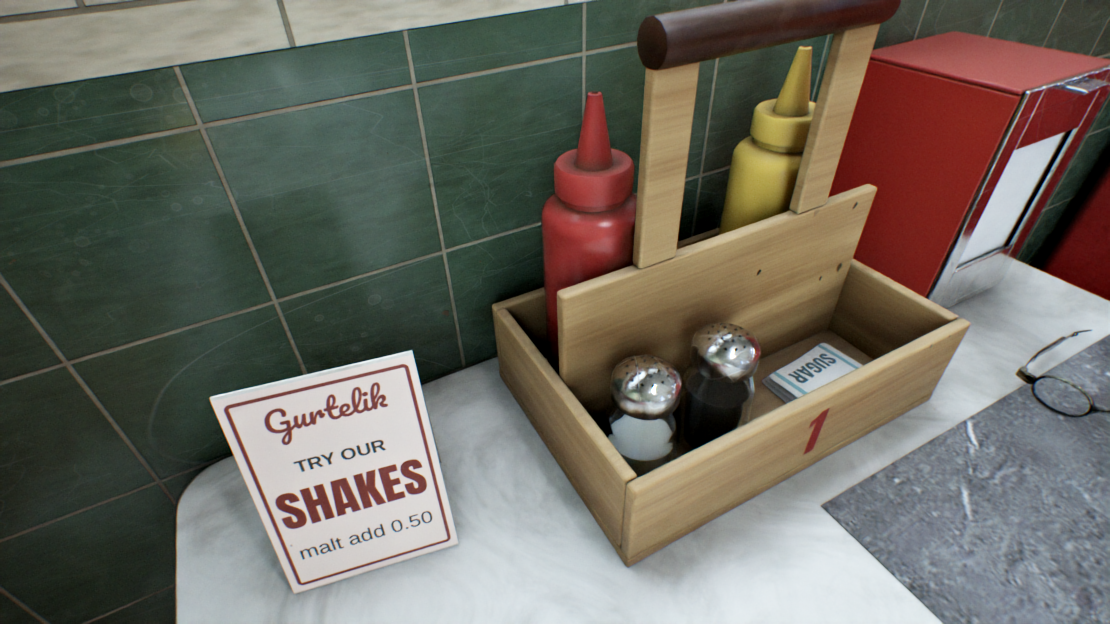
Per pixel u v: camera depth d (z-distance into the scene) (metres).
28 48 0.232
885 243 0.446
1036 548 0.304
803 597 0.291
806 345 0.428
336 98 0.296
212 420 0.366
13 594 0.368
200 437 0.369
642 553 0.306
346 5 0.275
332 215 0.329
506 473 0.360
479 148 0.348
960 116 0.369
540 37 0.328
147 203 0.282
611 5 0.337
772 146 0.353
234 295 0.328
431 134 0.330
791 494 0.338
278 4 0.262
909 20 0.462
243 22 0.260
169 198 0.285
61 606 0.391
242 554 0.325
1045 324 0.445
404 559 0.316
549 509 0.338
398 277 0.372
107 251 0.285
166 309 0.314
